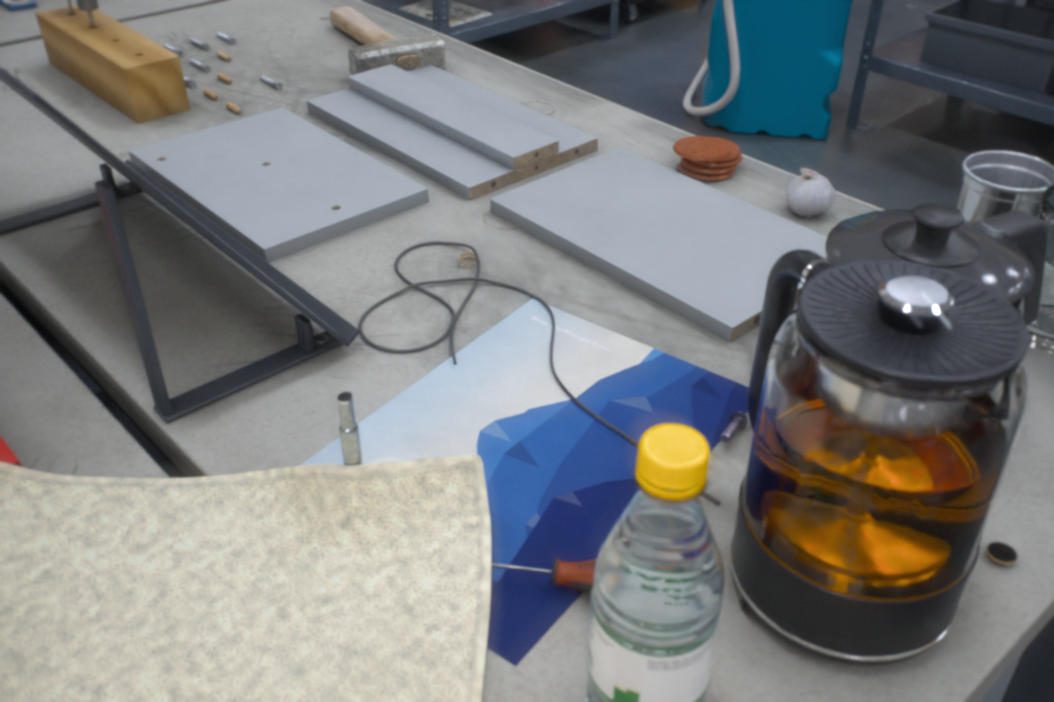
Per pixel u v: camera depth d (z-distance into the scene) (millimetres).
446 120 1203
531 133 1174
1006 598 656
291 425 790
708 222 1035
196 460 757
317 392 825
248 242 1005
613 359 865
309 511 692
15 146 1203
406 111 1246
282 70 1420
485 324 908
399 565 664
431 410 806
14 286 990
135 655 609
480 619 629
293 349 865
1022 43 2974
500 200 1071
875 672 608
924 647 603
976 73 3116
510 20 3730
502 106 1281
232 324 904
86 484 728
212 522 699
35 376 839
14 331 892
